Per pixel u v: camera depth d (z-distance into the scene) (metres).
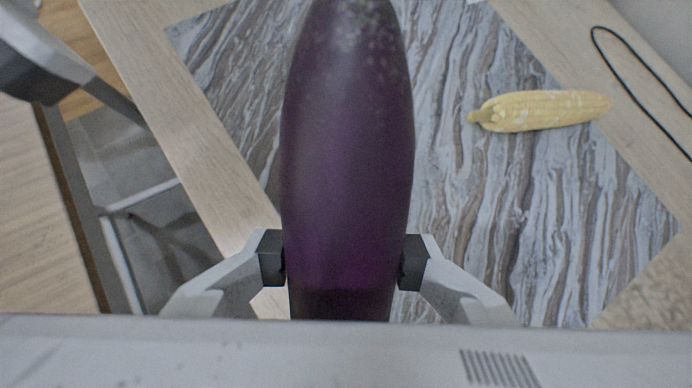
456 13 0.350
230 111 0.280
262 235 0.094
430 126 0.304
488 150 0.305
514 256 0.278
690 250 0.306
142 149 1.142
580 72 0.351
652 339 0.053
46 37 0.055
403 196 0.074
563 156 0.315
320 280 0.076
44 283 0.270
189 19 0.301
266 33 0.308
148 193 0.973
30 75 0.052
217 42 0.298
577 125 0.329
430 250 0.090
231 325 0.053
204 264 1.062
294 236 0.076
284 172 0.072
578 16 0.376
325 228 0.070
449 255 0.270
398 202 0.073
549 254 0.283
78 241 0.286
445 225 0.277
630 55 0.370
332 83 0.056
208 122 0.276
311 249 0.074
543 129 0.321
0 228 0.277
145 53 0.286
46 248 0.277
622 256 0.293
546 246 0.285
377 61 0.054
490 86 0.327
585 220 0.298
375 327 0.054
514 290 0.269
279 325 0.053
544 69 0.344
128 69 0.279
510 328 0.055
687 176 0.331
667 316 0.283
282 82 0.295
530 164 0.307
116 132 1.147
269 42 0.306
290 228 0.077
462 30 0.344
